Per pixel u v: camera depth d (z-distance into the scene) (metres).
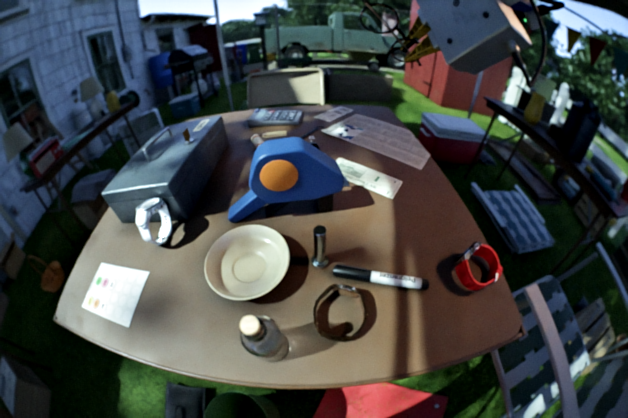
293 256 0.315
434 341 0.219
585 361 0.253
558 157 0.642
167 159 0.360
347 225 0.354
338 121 0.652
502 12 0.076
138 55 3.005
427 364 0.200
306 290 0.278
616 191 0.429
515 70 2.253
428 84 3.217
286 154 0.277
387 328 0.238
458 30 0.124
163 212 0.337
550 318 0.244
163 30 3.491
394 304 0.259
